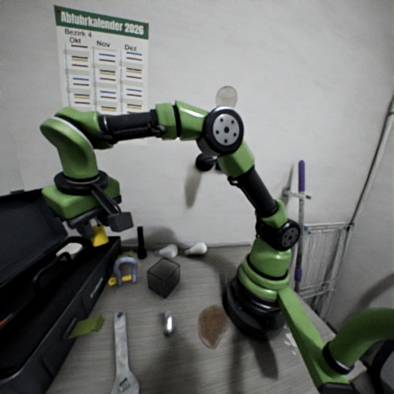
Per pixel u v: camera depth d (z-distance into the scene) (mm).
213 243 653
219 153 179
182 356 249
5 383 135
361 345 114
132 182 510
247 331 288
